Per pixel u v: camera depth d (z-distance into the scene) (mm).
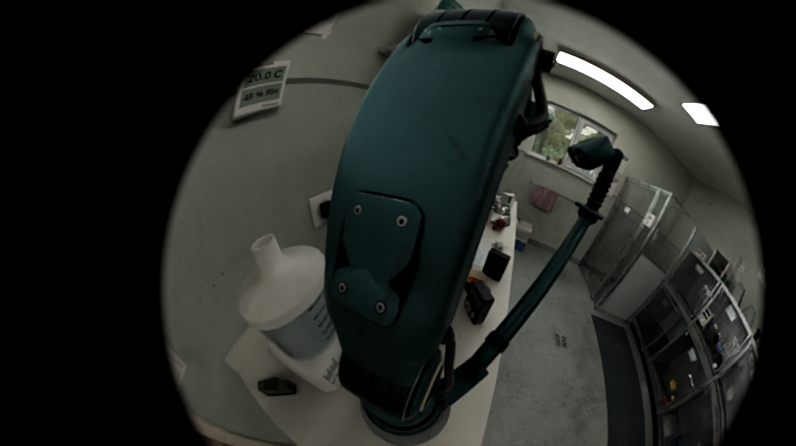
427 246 58
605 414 1046
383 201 54
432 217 54
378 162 51
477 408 294
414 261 61
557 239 2791
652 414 958
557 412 1069
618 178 1765
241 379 172
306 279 168
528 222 2772
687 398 559
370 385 98
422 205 54
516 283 2087
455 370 256
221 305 133
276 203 222
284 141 159
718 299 532
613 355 1555
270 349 192
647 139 1085
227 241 128
